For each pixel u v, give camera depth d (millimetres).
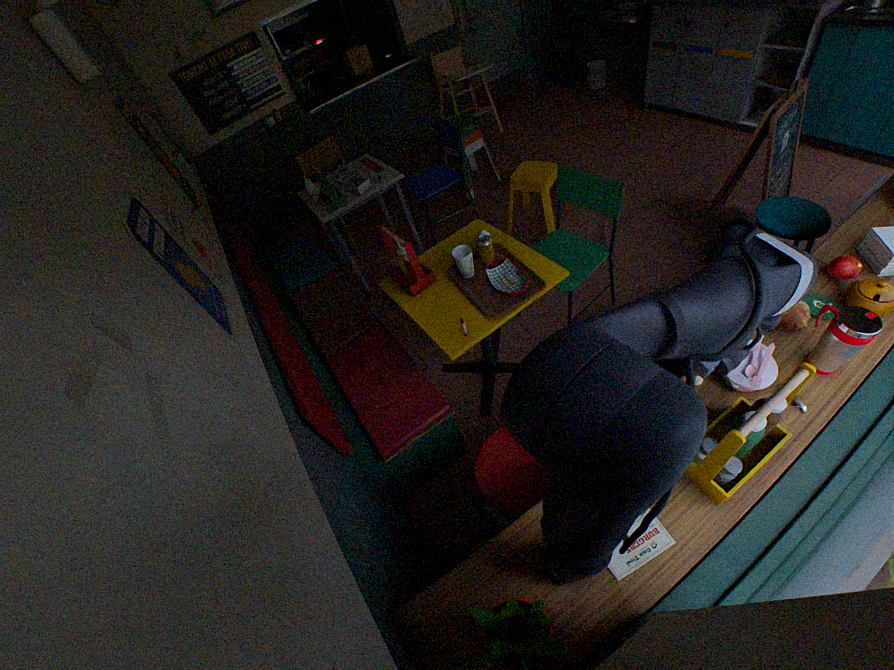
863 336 699
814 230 1409
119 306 582
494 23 3922
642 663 406
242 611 410
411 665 721
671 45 2993
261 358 1281
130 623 279
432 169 2989
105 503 333
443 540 1765
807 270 314
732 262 308
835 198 2287
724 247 364
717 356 261
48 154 635
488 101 4497
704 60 2852
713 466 694
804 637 193
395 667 655
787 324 905
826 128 2467
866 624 159
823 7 2068
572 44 4301
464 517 1804
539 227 2905
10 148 522
